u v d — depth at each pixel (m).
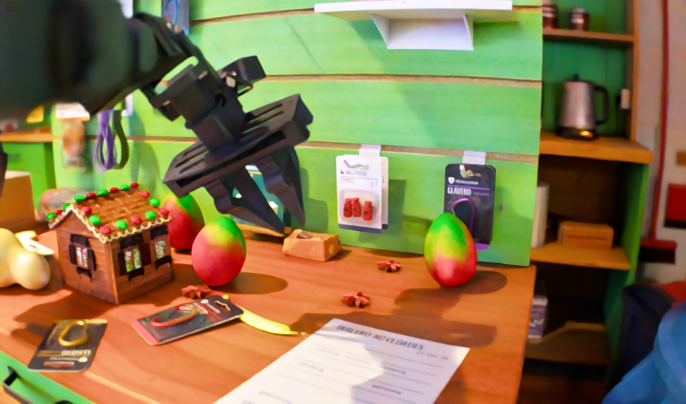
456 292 0.613
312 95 0.761
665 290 1.353
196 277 0.652
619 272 1.827
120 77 0.141
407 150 0.738
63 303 0.547
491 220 0.664
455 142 0.697
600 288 2.168
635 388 0.725
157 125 0.885
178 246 0.735
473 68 0.665
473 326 0.523
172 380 0.412
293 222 0.819
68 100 0.115
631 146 1.585
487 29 0.646
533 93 0.642
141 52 0.266
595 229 1.784
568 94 1.752
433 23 0.669
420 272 0.681
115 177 0.954
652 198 2.010
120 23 0.137
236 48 0.792
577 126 1.740
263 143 0.440
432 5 0.561
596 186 2.090
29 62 0.083
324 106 0.758
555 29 1.818
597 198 2.099
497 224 0.698
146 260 0.591
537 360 1.848
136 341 0.475
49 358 0.421
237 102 0.461
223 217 0.605
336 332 0.512
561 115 1.794
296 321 0.537
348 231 0.786
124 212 0.588
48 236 0.806
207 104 0.417
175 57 0.350
